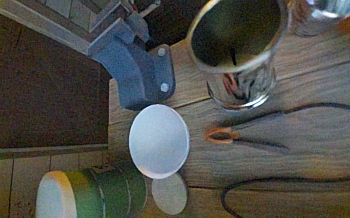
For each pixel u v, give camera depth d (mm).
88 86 1361
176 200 223
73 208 151
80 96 1266
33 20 952
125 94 250
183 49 273
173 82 258
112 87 391
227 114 209
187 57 265
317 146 148
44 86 1020
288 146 163
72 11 1175
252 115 190
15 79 856
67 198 153
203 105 232
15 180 665
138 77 233
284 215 153
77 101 1213
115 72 250
